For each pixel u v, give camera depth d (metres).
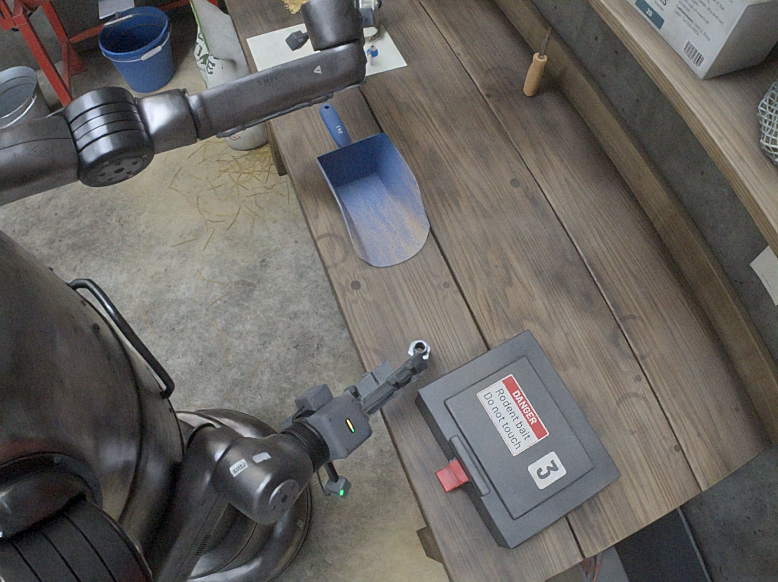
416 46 1.178
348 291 0.932
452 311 0.922
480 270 0.955
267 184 2.037
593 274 0.959
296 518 1.393
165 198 2.003
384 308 0.921
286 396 1.716
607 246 0.982
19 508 0.304
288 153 1.046
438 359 0.887
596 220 1.005
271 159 2.084
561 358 0.893
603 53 0.994
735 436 0.839
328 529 1.555
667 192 0.942
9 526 0.296
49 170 0.581
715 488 1.063
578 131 1.092
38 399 0.350
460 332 0.907
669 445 0.834
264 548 1.345
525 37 1.192
